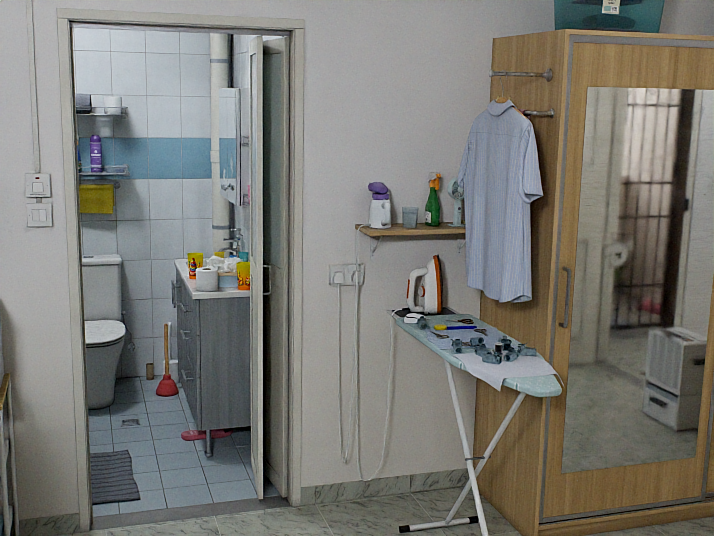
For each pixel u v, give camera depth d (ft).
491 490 12.752
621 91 10.733
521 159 10.005
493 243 10.818
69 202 10.888
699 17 13.105
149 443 14.773
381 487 12.971
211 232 18.129
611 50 10.594
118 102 16.660
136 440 14.890
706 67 11.036
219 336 13.869
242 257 14.762
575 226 10.904
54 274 11.032
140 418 15.900
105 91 16.994
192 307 14.076
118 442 14.789
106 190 17.136
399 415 12.861
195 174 17.808
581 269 11.041
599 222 10.990
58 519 11.613
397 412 12.842
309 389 12.358
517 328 11.783
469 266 11.410
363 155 11.947
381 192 11.691
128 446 14.630
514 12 12.210
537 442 11.375
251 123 12.806
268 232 12.734
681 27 13.046
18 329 11.027
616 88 10.705
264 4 11.176
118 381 17.914
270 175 12.490
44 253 10.948
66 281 11.091
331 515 12.360
